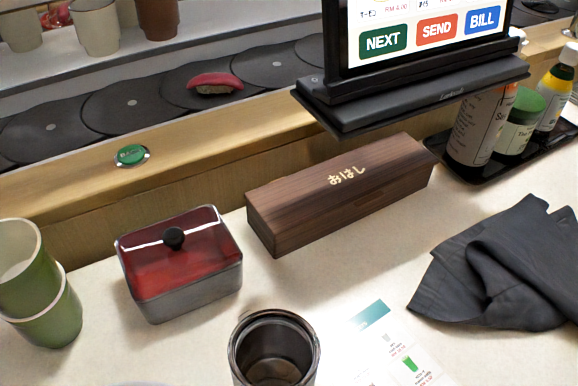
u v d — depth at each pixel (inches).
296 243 19.91
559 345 16.67
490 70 17.35
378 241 20.76
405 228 21.36
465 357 16.43
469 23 16.45
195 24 28.33
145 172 18.63
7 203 17.14
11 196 17.44
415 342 16.90
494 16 16.97
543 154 25.83
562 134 27.18
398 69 15.41
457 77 16.79
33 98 23.76
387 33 14.75
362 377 15.87
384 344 16.86
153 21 25.15
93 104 23.53
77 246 19.08
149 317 16.52
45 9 33.19
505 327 16.75
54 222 17.58
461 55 16.67
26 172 18.55
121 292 18.45
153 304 15.89
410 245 20.59
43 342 15.28
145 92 24.40
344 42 14.15
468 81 16.59
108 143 20.07
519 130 23.62
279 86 24.91
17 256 15.25
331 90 14.43
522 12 35.20
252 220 20.63
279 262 19.82
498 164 24.79
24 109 23.88
